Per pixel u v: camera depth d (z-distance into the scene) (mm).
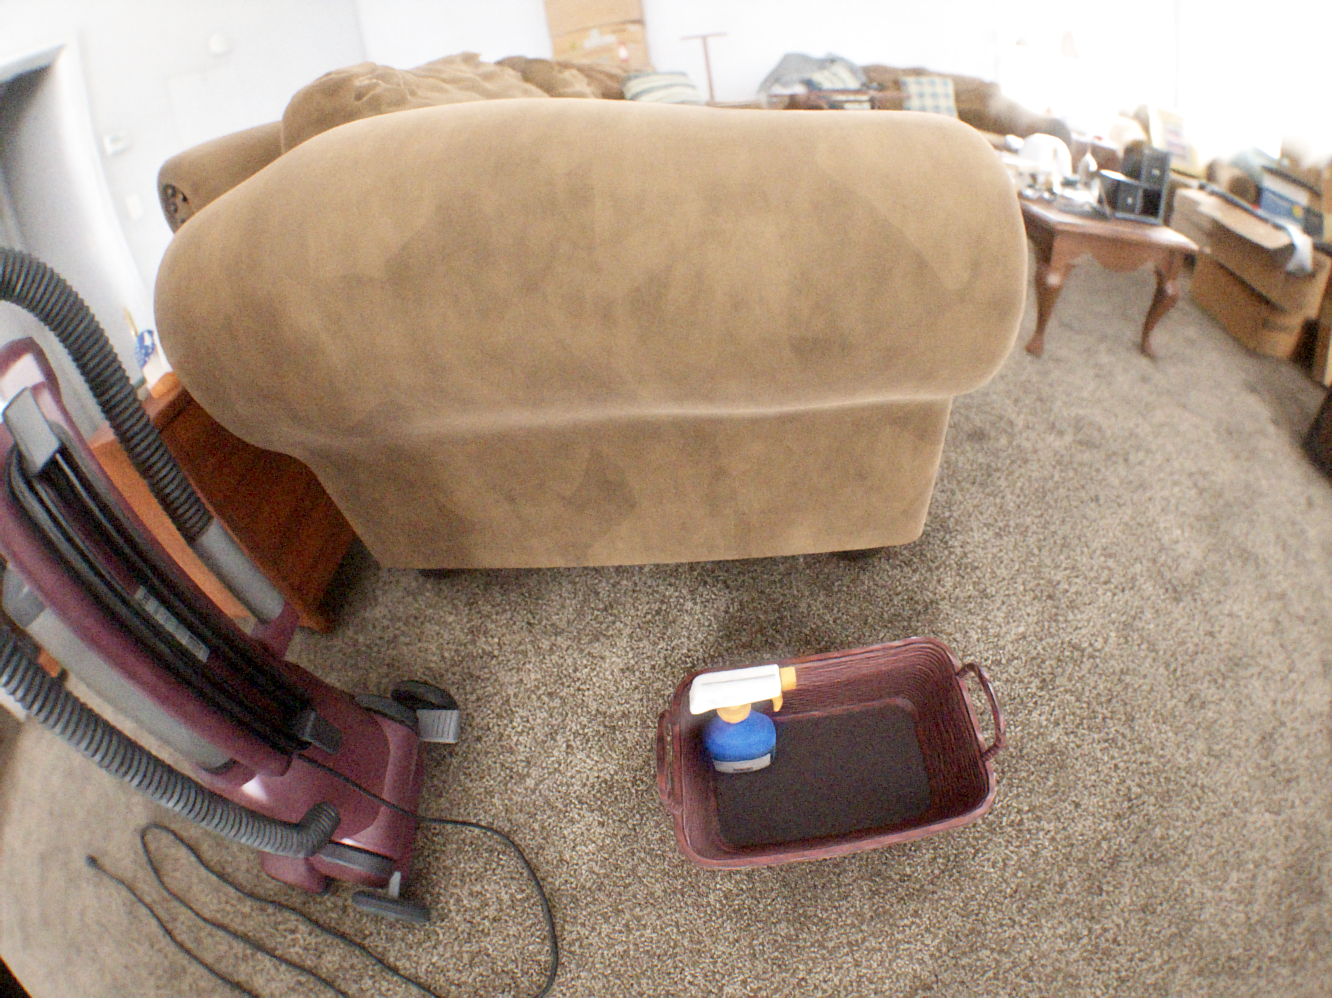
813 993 335
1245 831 272
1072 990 241
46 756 410
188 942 266
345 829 365
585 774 569
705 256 327
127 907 252
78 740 114
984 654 611
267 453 641
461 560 736
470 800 545
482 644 738
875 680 559
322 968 323
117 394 198
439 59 675
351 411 452
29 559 117
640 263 331
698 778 501
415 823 493
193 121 1218
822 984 338
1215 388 959
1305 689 355
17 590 122
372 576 874
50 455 126
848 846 371
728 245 323
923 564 746
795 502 630
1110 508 750
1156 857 322
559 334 369
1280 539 571
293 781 324
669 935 409
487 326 360
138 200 1052
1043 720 517
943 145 306
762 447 570
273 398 417
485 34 2402
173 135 1130
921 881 412
